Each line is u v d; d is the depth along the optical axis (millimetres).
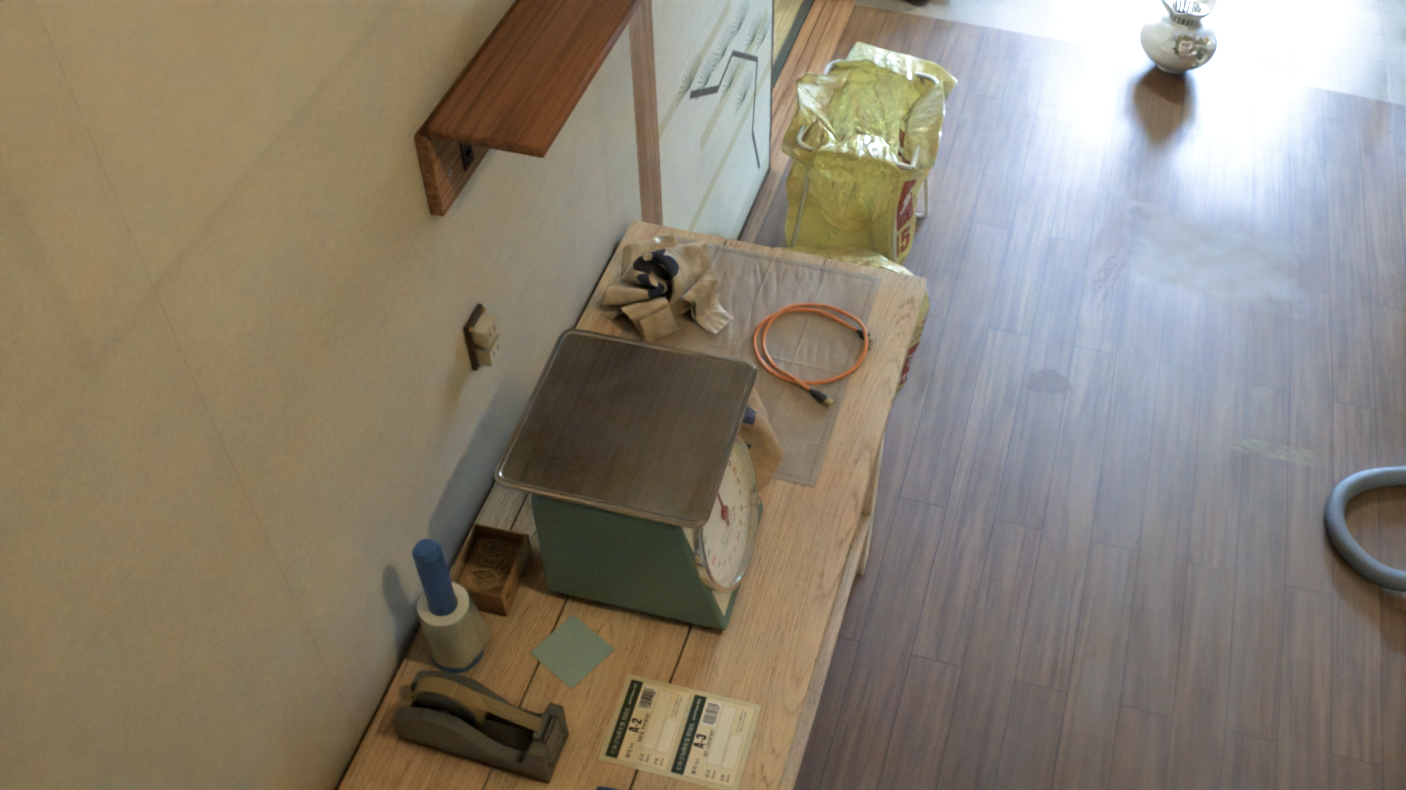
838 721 2418
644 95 2169
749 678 1634
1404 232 3291
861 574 2628
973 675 2474
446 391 1644
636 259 2040
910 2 4022
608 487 1502
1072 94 3694
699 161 2753
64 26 863
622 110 2076
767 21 3083
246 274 1154
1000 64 3795
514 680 1638
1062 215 3346
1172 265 3217
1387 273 3188
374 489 1502
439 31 1411
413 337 1518
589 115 1933
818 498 1819
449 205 1492
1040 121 3611
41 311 905
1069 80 3740
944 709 2428
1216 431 2860
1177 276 3190
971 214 3353
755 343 2008
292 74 1154
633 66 2080
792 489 1830
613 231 2167
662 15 2288
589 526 1569
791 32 3919
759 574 1738
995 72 3768
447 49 1439
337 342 1344
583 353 1642
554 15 1529
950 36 3894
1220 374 2972
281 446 1278
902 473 2802
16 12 817
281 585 1334
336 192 1276
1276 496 2736
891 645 2523
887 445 2854
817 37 3898
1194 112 3635
